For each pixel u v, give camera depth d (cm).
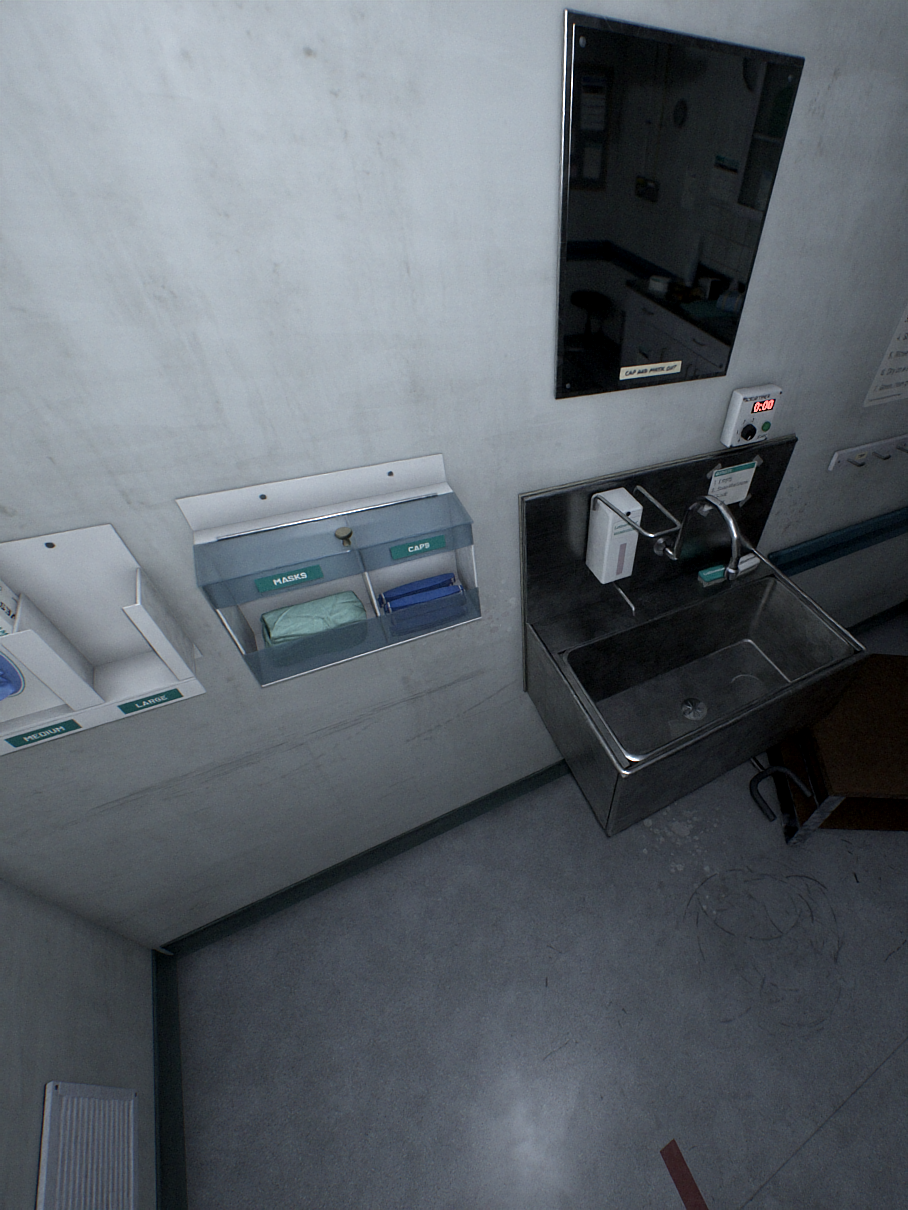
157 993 143.4
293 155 61.4
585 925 173.4
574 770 139.2
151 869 127.4
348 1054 145.3
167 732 104.3
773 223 98.7
